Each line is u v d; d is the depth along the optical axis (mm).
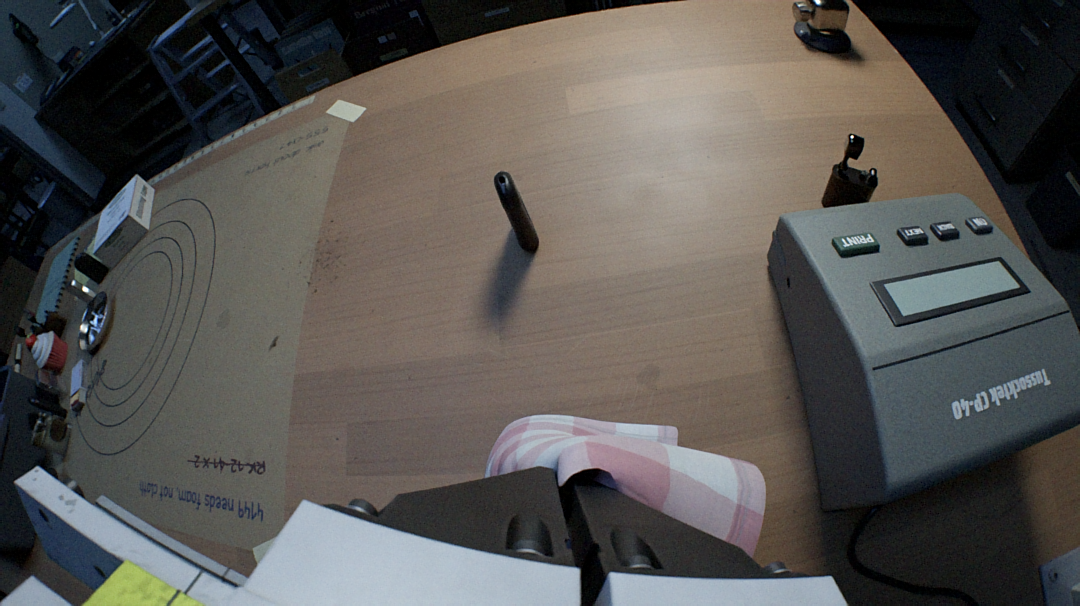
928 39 1471
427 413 336
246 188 520
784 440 271
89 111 2056
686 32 458
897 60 384
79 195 2382
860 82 380
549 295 355
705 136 388
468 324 360
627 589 59
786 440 271
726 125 388
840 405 213
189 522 337
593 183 390
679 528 91
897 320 190
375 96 527
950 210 234
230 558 314
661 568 70
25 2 1650
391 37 1773
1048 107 774
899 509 227
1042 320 157
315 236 443
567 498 119
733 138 380
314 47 1741
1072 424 134
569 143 416
